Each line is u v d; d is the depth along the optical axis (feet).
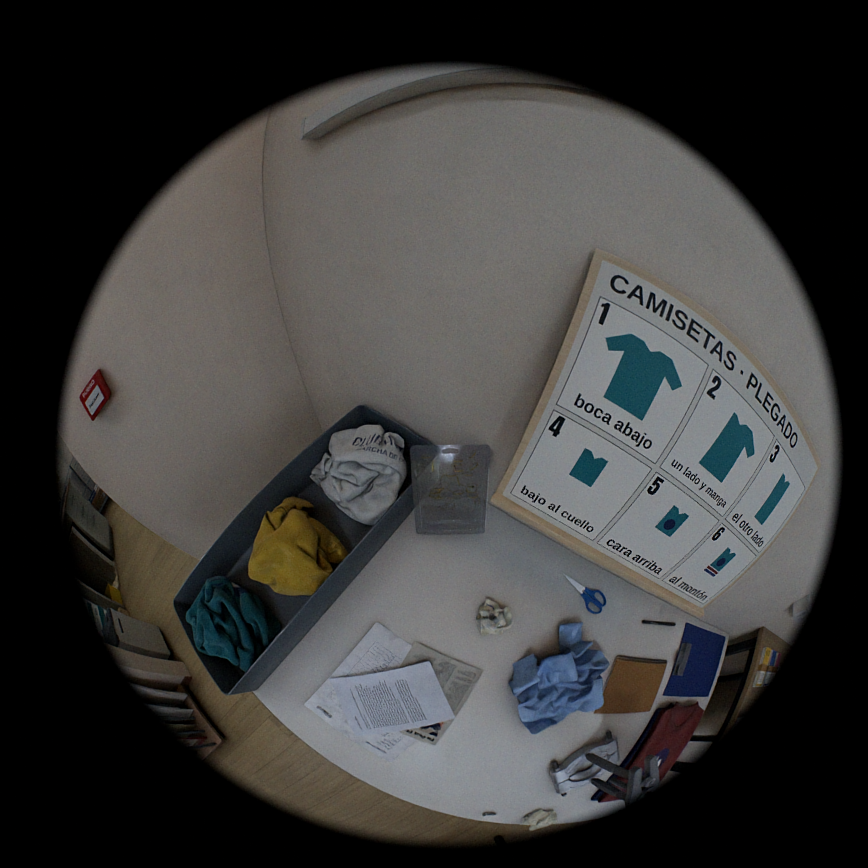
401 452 1.845
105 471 0.548
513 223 0.600
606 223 0.428
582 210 0.438
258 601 1.169
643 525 0.765
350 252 1.028
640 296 0.497
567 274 0.646
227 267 1.069
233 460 2.140
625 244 0.444
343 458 1.536
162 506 1.321
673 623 1.197
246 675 0.687
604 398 0.701
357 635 1.270
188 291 0.868
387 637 1.286
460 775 0.610
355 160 0.531
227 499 2.210
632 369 0.612
